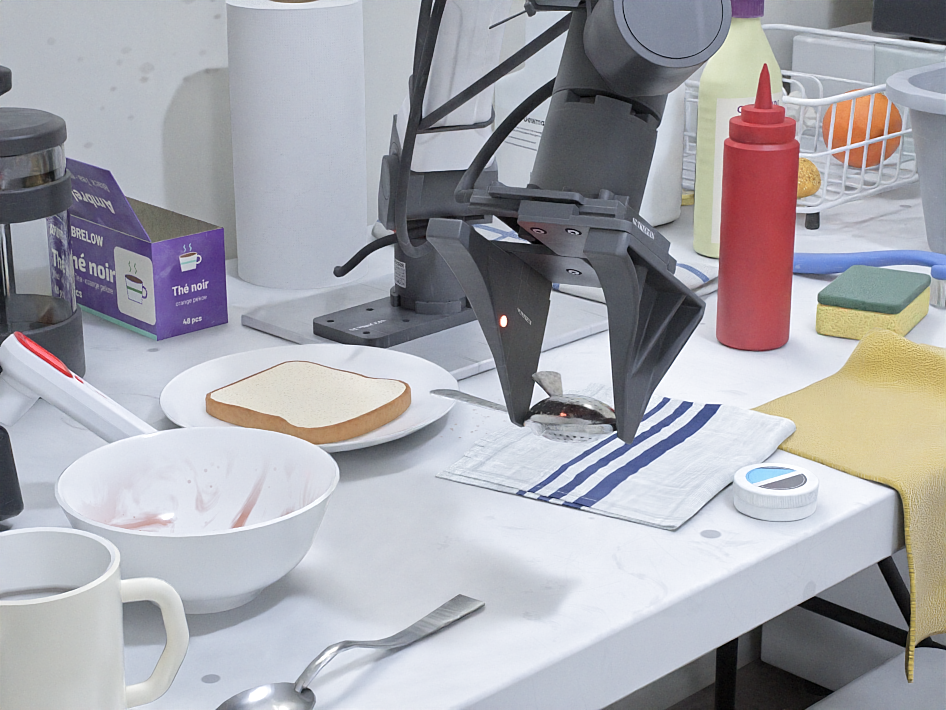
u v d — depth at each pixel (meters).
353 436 1.200
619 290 0.881
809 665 2.341
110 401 1.098
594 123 0.909
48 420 1.253
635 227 0.861
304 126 1.496
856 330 1.405
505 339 0.943
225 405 1.226
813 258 1.558
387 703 0.892
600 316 1.439
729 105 1.573
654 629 0.989
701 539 1.069
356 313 1.415
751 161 1.338
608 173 0.905
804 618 2.329
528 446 1.193
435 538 1.071
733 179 1.351
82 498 1.004
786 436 1.205
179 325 1.422
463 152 1.336
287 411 1.214
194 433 1.058
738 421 1.225
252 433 1.056
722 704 2.213
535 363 0.971
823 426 1.232
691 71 0.866
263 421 1.208
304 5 1.483
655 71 0.858
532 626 0.967
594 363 1.360
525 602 0.993
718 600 1.026
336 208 1.528
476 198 0.908
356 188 1.541
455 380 1.265
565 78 0.926
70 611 0.798
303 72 1.482
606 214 0.871
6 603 0.788
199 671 0.923
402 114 1.351
